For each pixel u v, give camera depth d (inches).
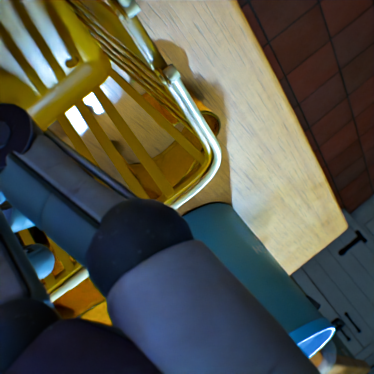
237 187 16.35
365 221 120.41
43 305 3.72
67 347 3.28
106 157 11.91
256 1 53.85
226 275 3.76
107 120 11.03
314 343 15.86
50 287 8.62
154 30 9.87
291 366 3.30
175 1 9.59
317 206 21.28
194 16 10.14
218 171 15.03
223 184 15.73
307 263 115.90
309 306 14.39
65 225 4.01
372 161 105.57
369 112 88.06
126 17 5.10
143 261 3.73
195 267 3.66
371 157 103.66
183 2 9.71
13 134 4.32
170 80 6.19
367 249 111.60
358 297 109.03
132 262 3.73
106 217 3.94
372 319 106.35
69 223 3.98
